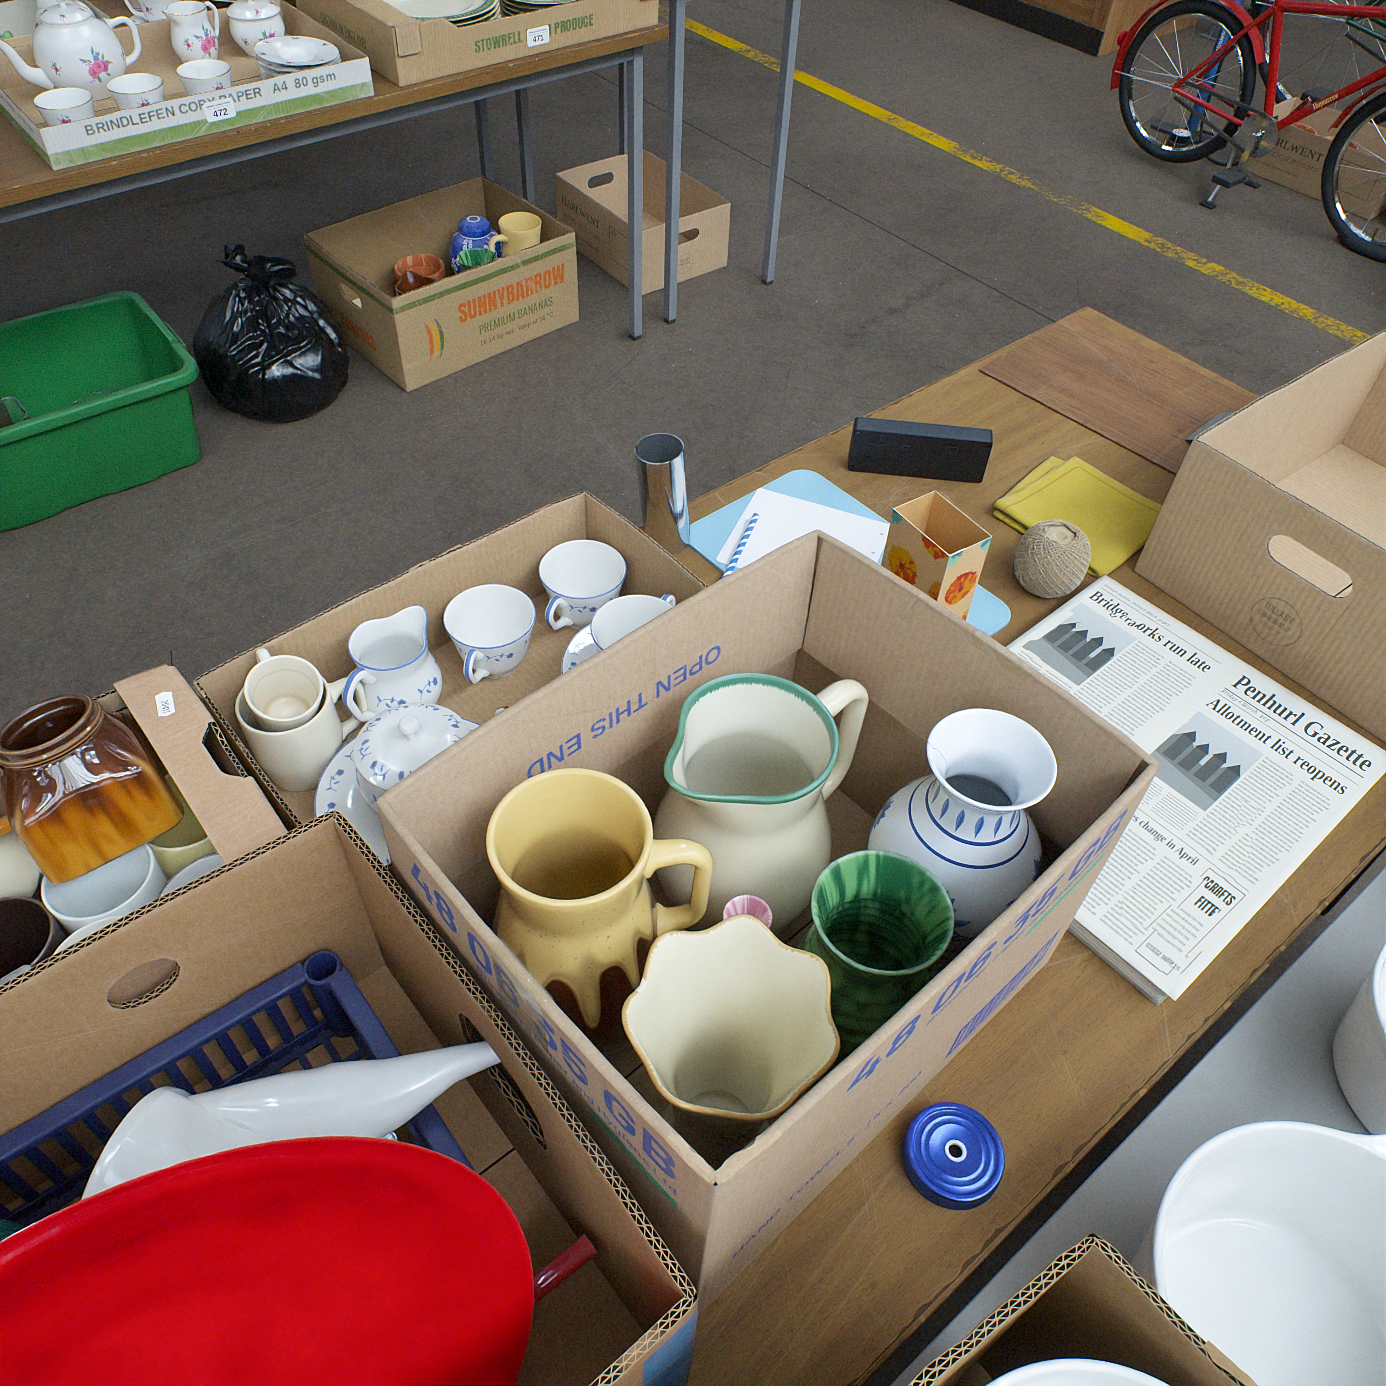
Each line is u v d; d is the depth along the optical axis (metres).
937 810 0.757
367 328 2.626
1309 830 0.994
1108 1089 0.854
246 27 2.032
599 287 2.996
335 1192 0.534
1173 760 1.042
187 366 2.261
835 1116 0.633
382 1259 0.583
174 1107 0.681
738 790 0.946
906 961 0.814
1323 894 0.977
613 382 2.700
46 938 0.860
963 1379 0.717
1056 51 4.299
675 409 2.634
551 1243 0.760
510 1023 0.681
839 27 4.390
